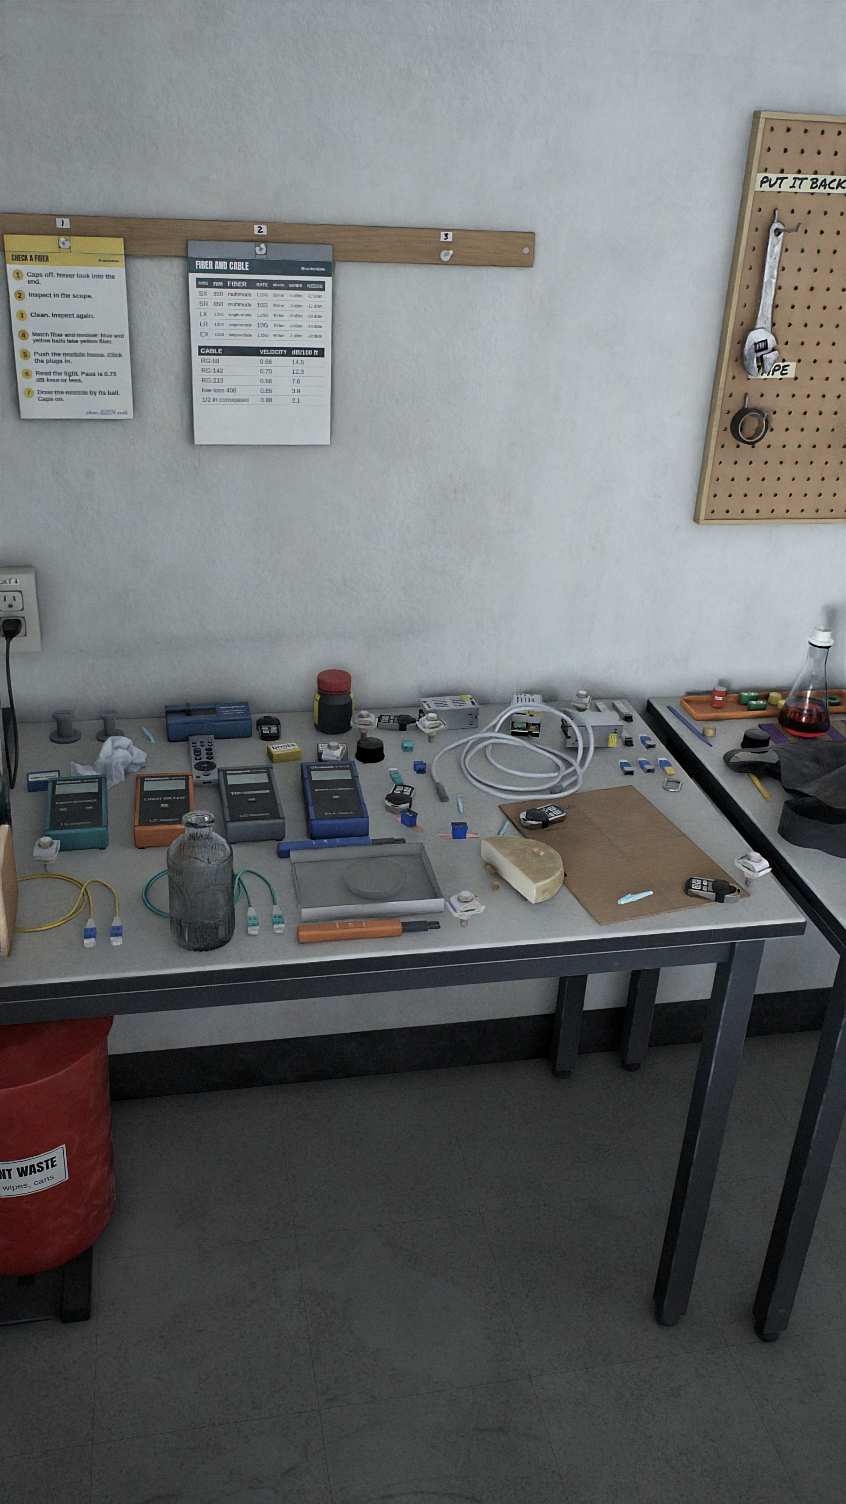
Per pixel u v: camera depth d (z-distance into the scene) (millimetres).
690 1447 1680
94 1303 1838
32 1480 1595
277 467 1767
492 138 1626
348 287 1675
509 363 1765
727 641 2046
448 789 1739
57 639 1817
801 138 1684
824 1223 2043
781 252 1750
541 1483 1625
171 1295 1858
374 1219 2007
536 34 1580
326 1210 2018
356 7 1527
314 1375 1750
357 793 1651
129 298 1627
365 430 1768
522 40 1580
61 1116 1736
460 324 1727
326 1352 1784
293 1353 1780
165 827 1551
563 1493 1614
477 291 1711
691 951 1531
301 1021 2230
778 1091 2325
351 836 1598
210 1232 1967
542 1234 1996
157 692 1886
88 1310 1802
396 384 1747
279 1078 2274
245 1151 2126
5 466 1692
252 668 1900
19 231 1555
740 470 1890
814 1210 1714
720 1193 2092
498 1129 2202
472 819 1667
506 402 1790
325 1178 2080
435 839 1615
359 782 1683
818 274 1775
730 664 2068
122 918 1423
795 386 1846
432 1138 2174
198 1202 2020
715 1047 1603
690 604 2001
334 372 1723
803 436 1885
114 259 1588
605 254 1723
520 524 1880
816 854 1627
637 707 2070
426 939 1415
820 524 1982
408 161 1618
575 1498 1609
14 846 1550
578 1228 2010
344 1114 2217
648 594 1978
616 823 1666
